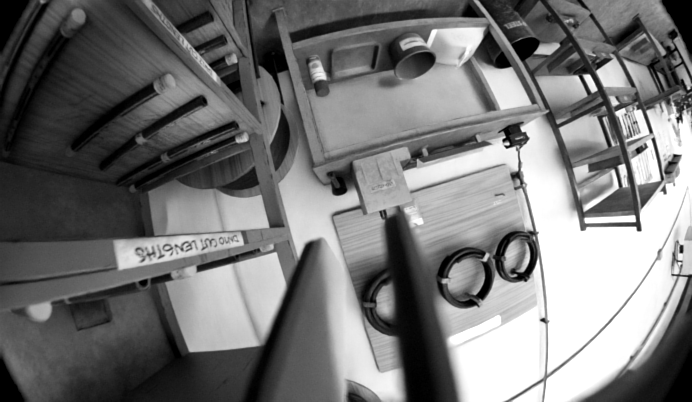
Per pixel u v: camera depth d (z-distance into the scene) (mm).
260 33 896
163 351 437
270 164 516
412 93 1100
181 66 236
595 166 807
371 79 1112
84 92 167
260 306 1024
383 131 1084
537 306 981
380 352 972
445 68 1111
